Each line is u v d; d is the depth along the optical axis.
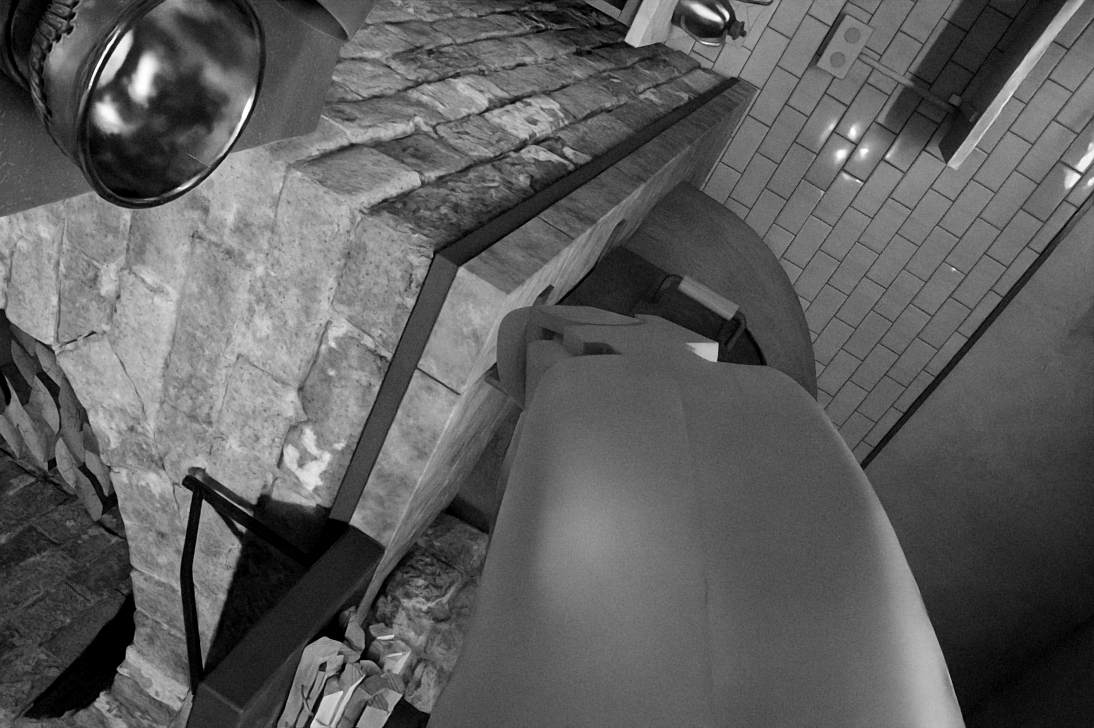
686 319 1.134
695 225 1.471
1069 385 2.287
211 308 0.862
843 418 2.560
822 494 0.062
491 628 0.056
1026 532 2.508
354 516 0.897
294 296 0.821
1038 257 2.172
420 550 1.061
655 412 0.075
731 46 2.231
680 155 1.356
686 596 0.053
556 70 1.506
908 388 2.449
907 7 2.044
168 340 0.914
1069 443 2.352
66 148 0.351
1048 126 2.042
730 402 0.078
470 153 0.996
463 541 1.104
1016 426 2.388
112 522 1.866
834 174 2.274
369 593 0.964
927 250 2.270
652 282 1.184
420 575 1.026
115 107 0.412
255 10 0.387
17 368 1.752
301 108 0.627
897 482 2.592
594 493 0.063
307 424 0.887
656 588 0.054
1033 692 2.591
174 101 0.429
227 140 0.433
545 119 1.214
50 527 1.781
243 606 1.058
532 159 1.060
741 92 2.069
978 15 1.997
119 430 1.010
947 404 2.435
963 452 2.477
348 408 0.852
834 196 2.298
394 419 0.820
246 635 0.746
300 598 0.801
